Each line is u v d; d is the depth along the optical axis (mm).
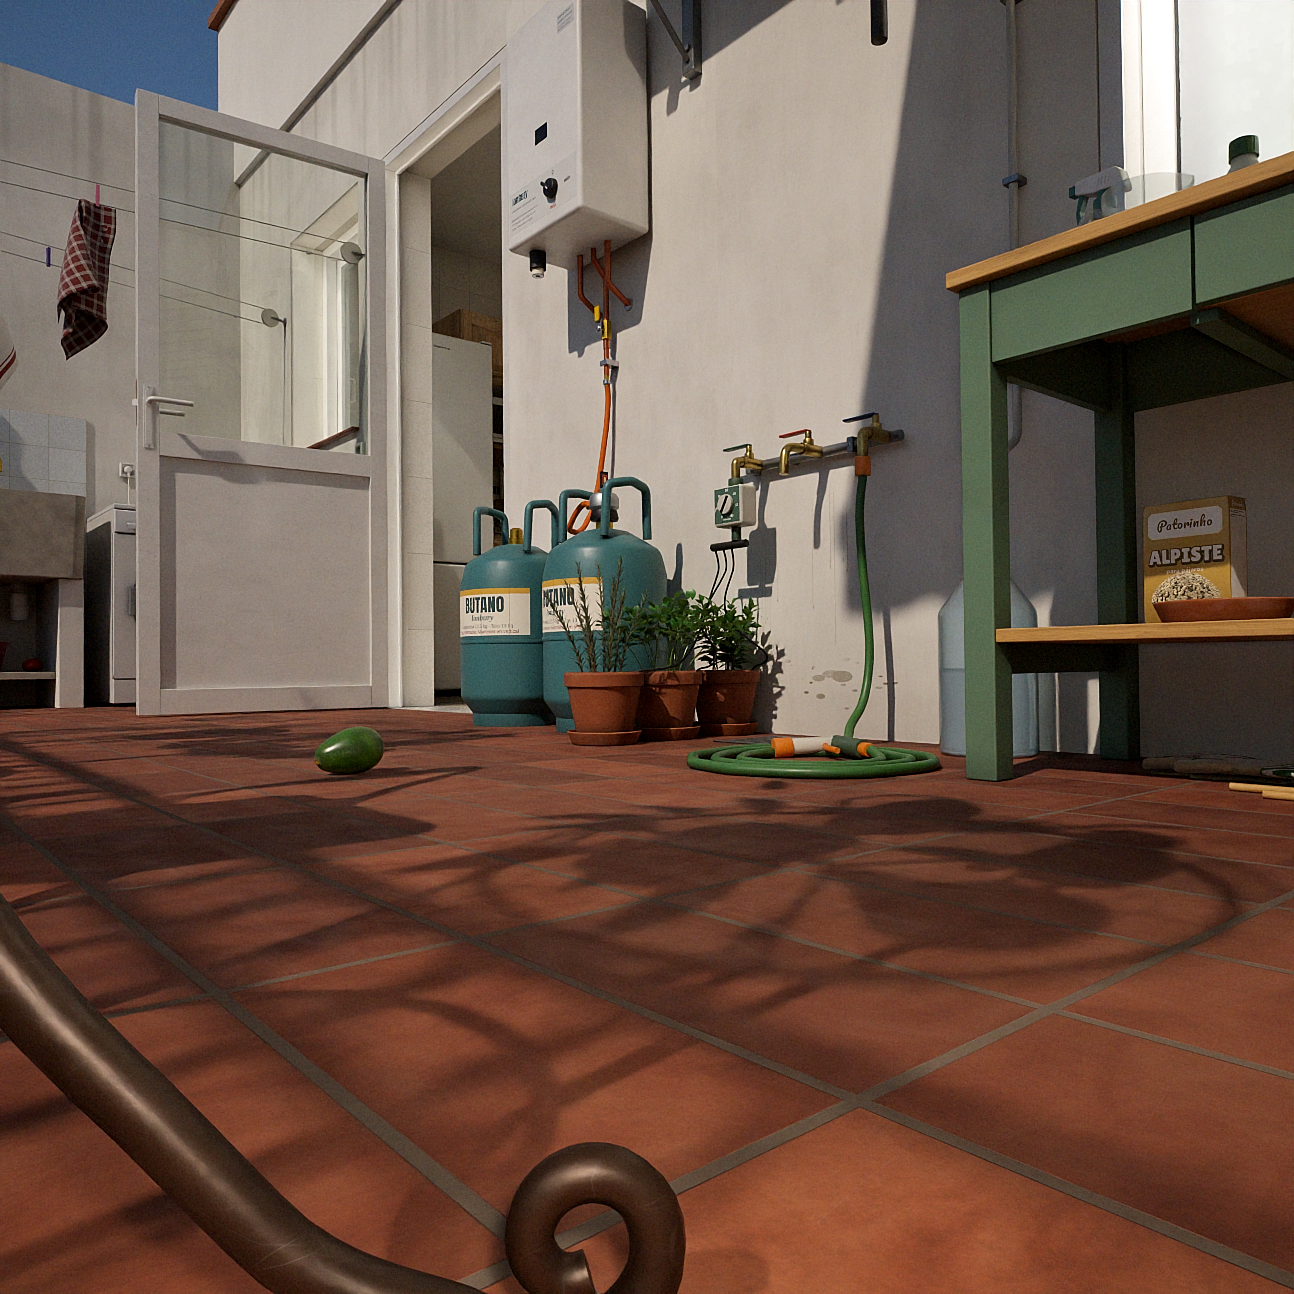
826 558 2069
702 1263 259
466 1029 427
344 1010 452
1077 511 1655
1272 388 1432
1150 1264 257
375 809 1085
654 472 2499
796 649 2133
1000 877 714
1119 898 648
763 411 2209
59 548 3939
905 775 1354
